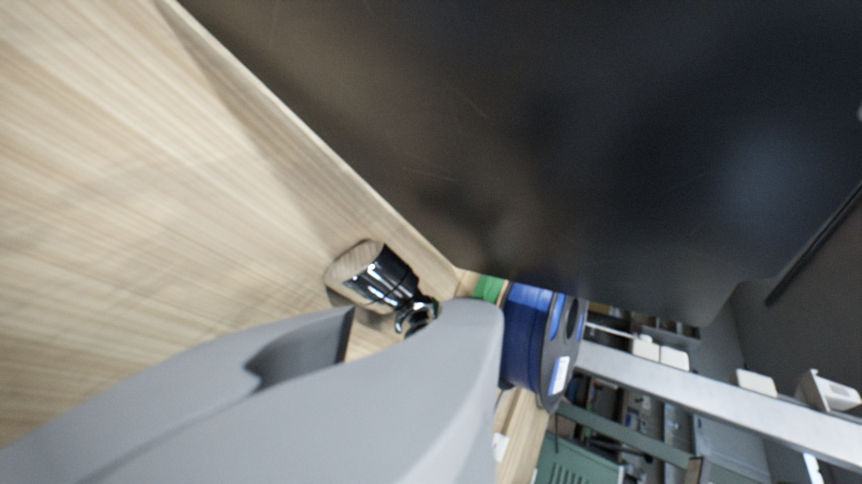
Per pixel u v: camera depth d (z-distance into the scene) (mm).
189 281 114
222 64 119
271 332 66
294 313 150
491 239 183
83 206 91
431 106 102
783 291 2140
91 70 91
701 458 377
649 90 71
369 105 114
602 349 732
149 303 105
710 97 67
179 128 109
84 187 91
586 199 115
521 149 104
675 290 152
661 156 85
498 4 66
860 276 1390
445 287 264
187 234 113
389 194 181
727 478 558
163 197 107
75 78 89
